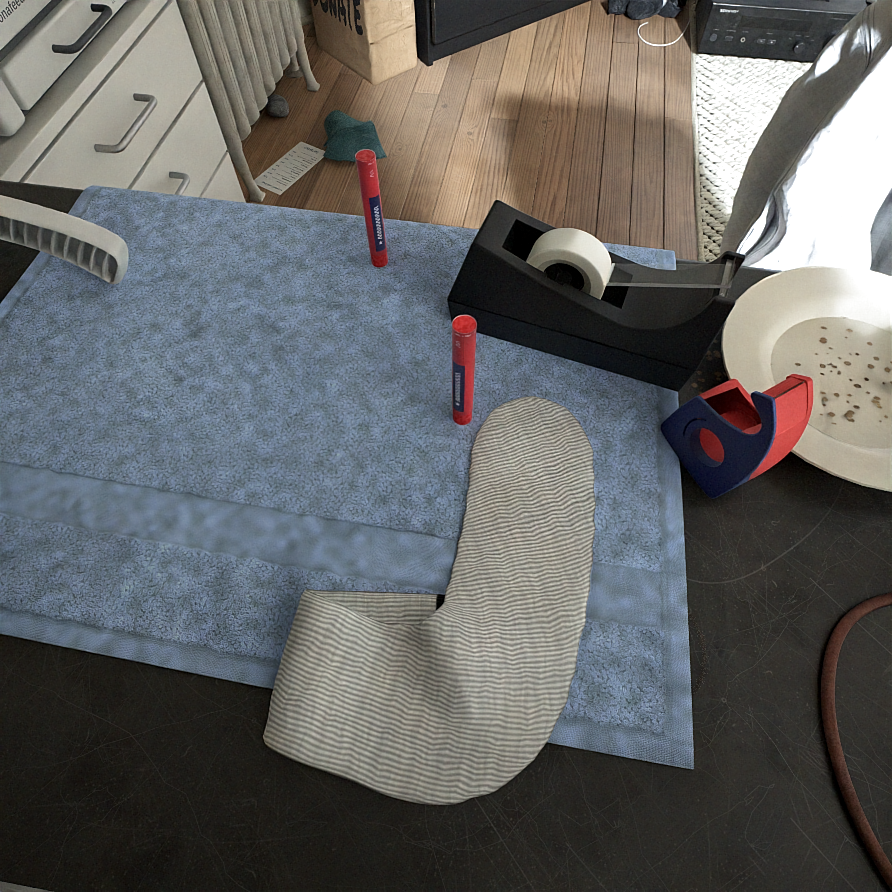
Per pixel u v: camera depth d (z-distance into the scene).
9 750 0.285
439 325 0.407
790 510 0.341
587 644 0.301
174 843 0.266
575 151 1.692
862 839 0.261
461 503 0.341
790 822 0.266
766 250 0.720
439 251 0.441
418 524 0.335
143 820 0.270
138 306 0.419
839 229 0.662
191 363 0.394
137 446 0.363
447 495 0.344
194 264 0.439
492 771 0.274
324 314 0.413
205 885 0.258
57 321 0.413
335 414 0.372
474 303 0.374
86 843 0.266
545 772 0.277
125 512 0.341
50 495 0.347
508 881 0.257
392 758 0.276
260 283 0.429
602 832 0.266
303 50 1.761
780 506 0.342
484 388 0.380
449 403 0.375
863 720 0.286
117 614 0.312
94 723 0.290
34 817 0.271
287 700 0.278
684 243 1.503
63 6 0.748
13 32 0.684
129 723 0.290
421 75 1.893
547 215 1.562
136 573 0.323
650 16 2.049
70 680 0.300
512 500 0.337
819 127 0.626
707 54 1.944
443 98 1.829
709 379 0.387
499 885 0.257
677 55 1.930
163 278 0.432
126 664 0.304
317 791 0.275
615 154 1.683
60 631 0.308
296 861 0.262
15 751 0.285
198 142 1.051
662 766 0.278
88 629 0.309
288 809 0.272
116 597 0.317
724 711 0.289
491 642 0.292
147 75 0.897
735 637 0.306
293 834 0.267
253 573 0.322
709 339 0.333
